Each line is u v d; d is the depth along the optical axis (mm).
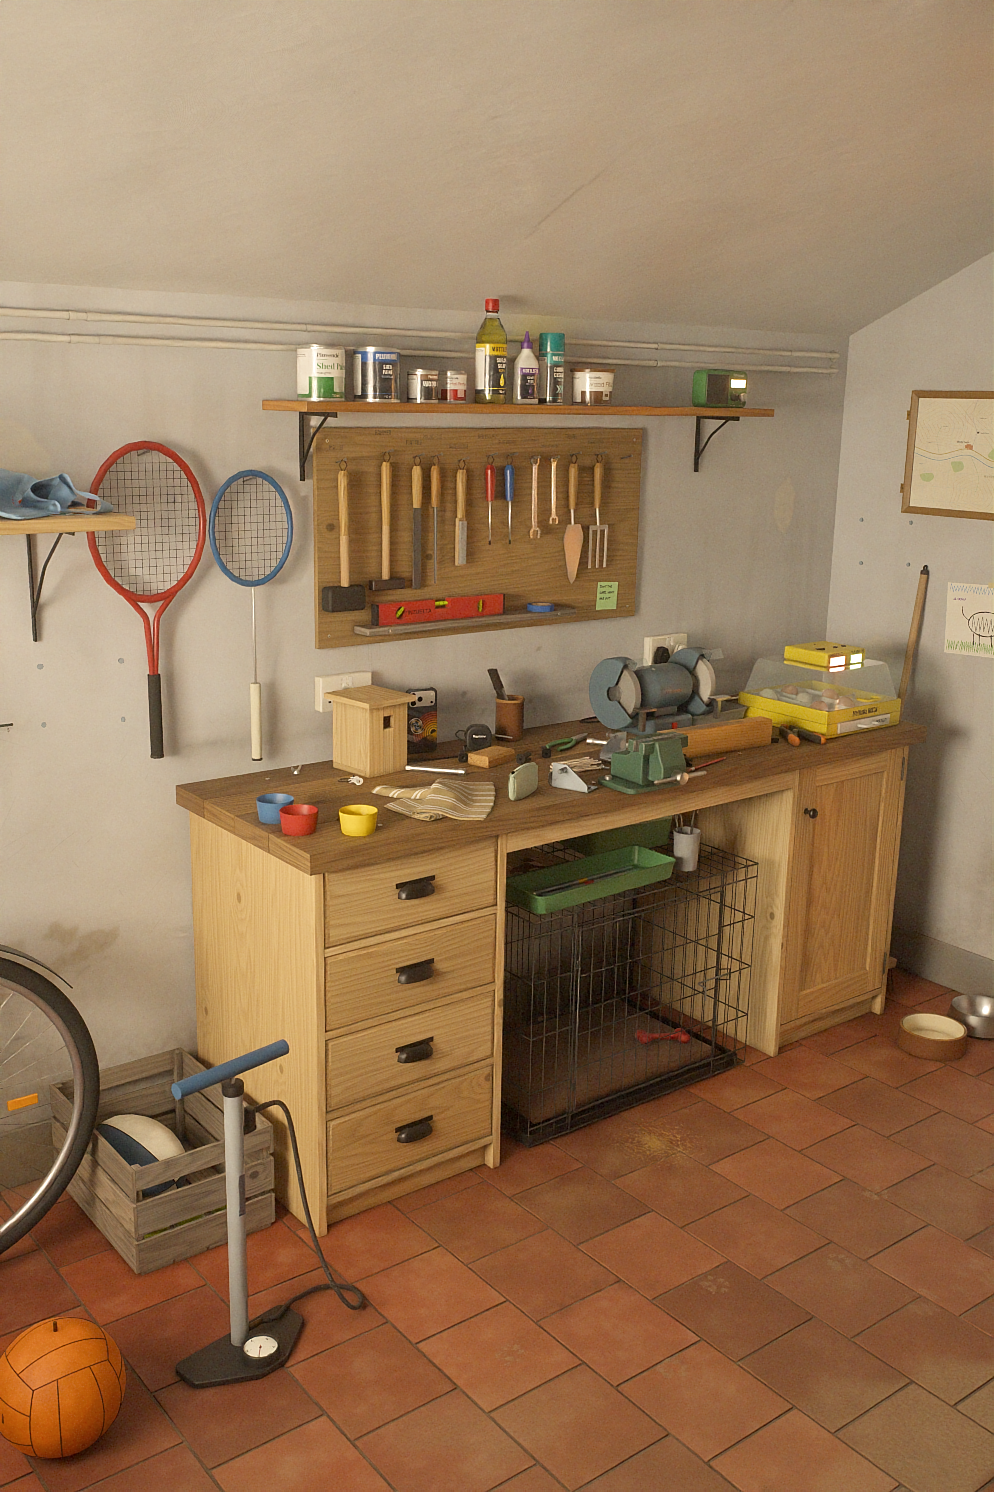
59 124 2297
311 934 2820
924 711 4270
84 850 3096
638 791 3176
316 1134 2920
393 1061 3004
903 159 3182
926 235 3656
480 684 3692
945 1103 3605
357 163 2635
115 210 2593
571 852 4023
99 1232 2982
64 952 3114
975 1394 2544
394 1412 2471
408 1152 3084
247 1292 2603
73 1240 2952
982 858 4175
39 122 2279
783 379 4163
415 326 3342
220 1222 2932
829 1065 3800
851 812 3845
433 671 3590
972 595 4080
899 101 2908
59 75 2174
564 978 4092
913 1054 3861
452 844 2936
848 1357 2637
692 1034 3924
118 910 3177
